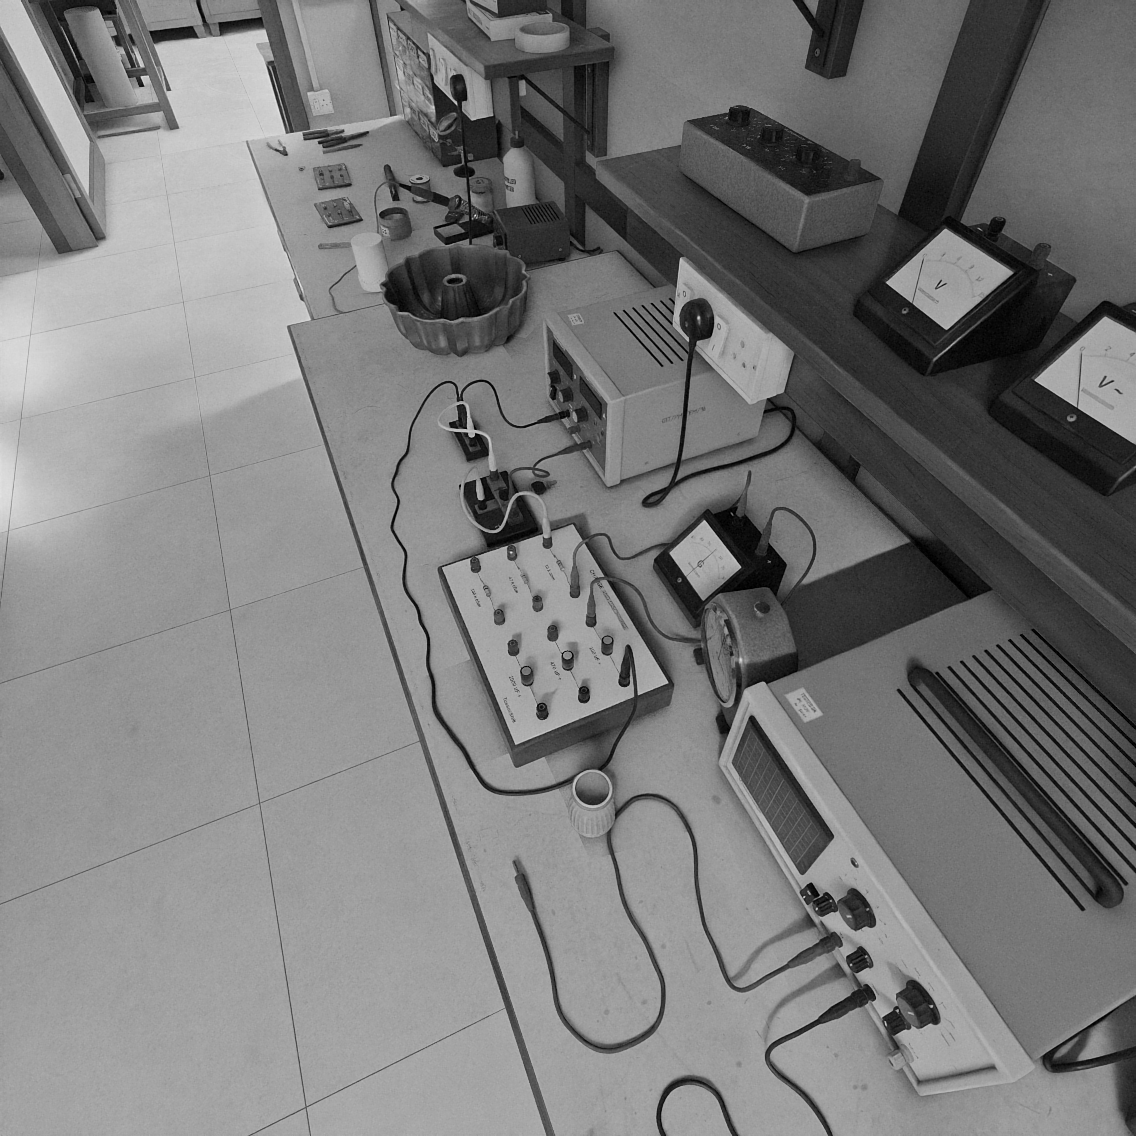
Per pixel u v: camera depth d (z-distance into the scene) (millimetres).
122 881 1498
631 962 634
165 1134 1226
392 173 1942
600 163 917
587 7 1347
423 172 1943
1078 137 635
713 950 637
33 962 1402
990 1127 555
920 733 596
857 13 798
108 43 4406
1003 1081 450
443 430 1119
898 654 647
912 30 750
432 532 977
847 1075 578
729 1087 574
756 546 855
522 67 1215
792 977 624
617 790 736
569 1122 562
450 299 1231
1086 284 668
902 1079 576
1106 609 459
